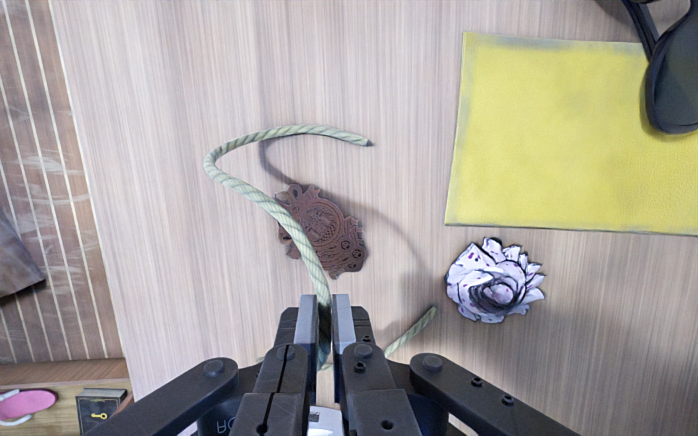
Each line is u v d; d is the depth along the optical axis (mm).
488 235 238
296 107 215
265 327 248
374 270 241
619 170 229
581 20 209
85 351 1071
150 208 226
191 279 238
